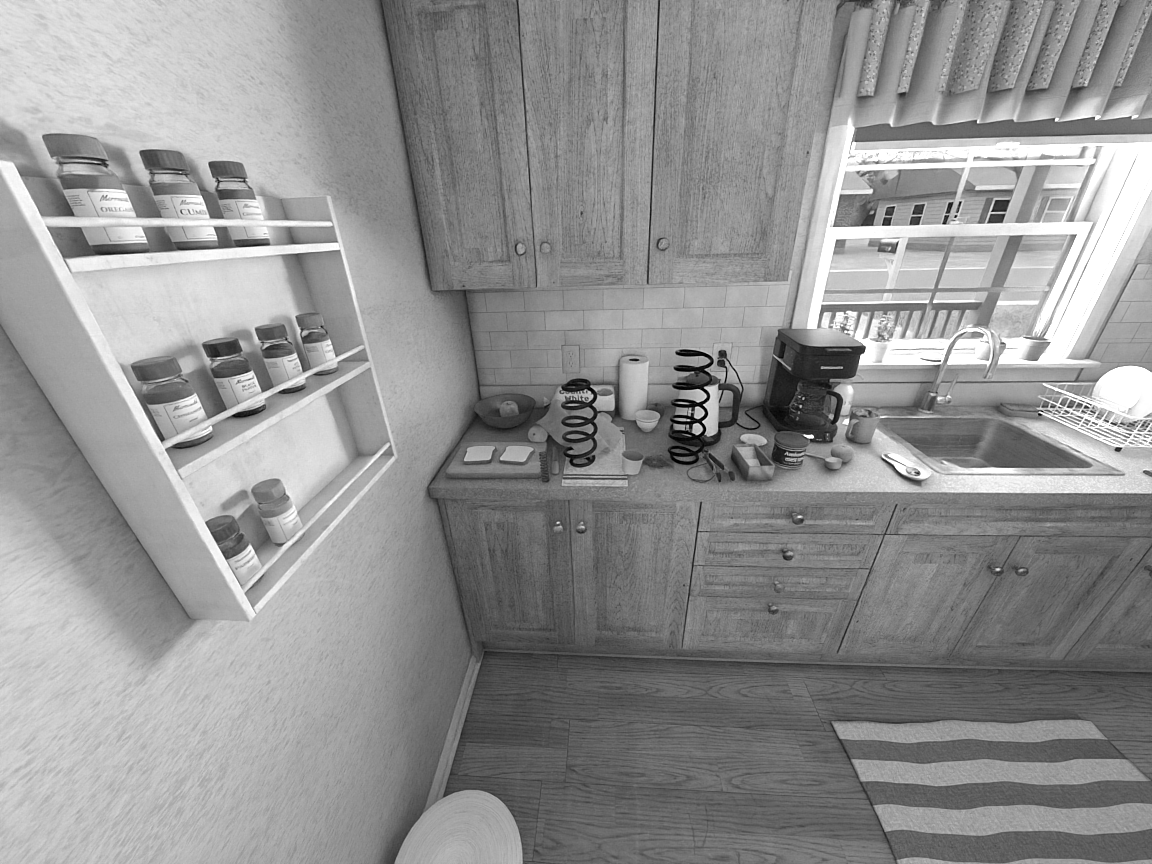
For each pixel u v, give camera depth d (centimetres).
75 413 38.5
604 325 158.2
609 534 131.0
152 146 47.1
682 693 153.2
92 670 41.5
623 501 124.7
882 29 107.3
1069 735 133.7
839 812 119.7
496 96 102.0
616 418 162.2
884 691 150.6
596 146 105.4
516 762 134.8
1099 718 138.4
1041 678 151.9
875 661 158.8
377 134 95.1
